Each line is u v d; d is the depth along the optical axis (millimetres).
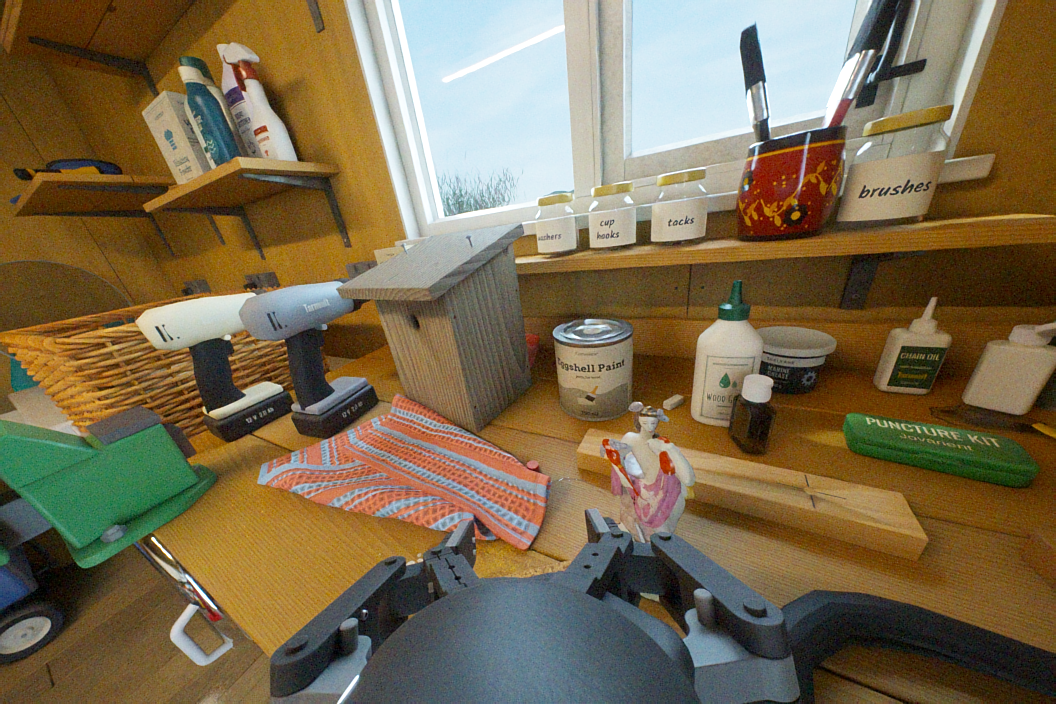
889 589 217
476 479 356
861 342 448
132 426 359
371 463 403
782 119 470
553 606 55
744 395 332
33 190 926
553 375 578
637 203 568
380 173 749
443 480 358
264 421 552
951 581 216
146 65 993
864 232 360
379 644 112
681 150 526
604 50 518
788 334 444
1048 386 339
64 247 1388
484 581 97
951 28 355
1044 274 369
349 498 341
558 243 527
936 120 309
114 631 1157
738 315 336
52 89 1333
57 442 314
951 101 362
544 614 53
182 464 396
